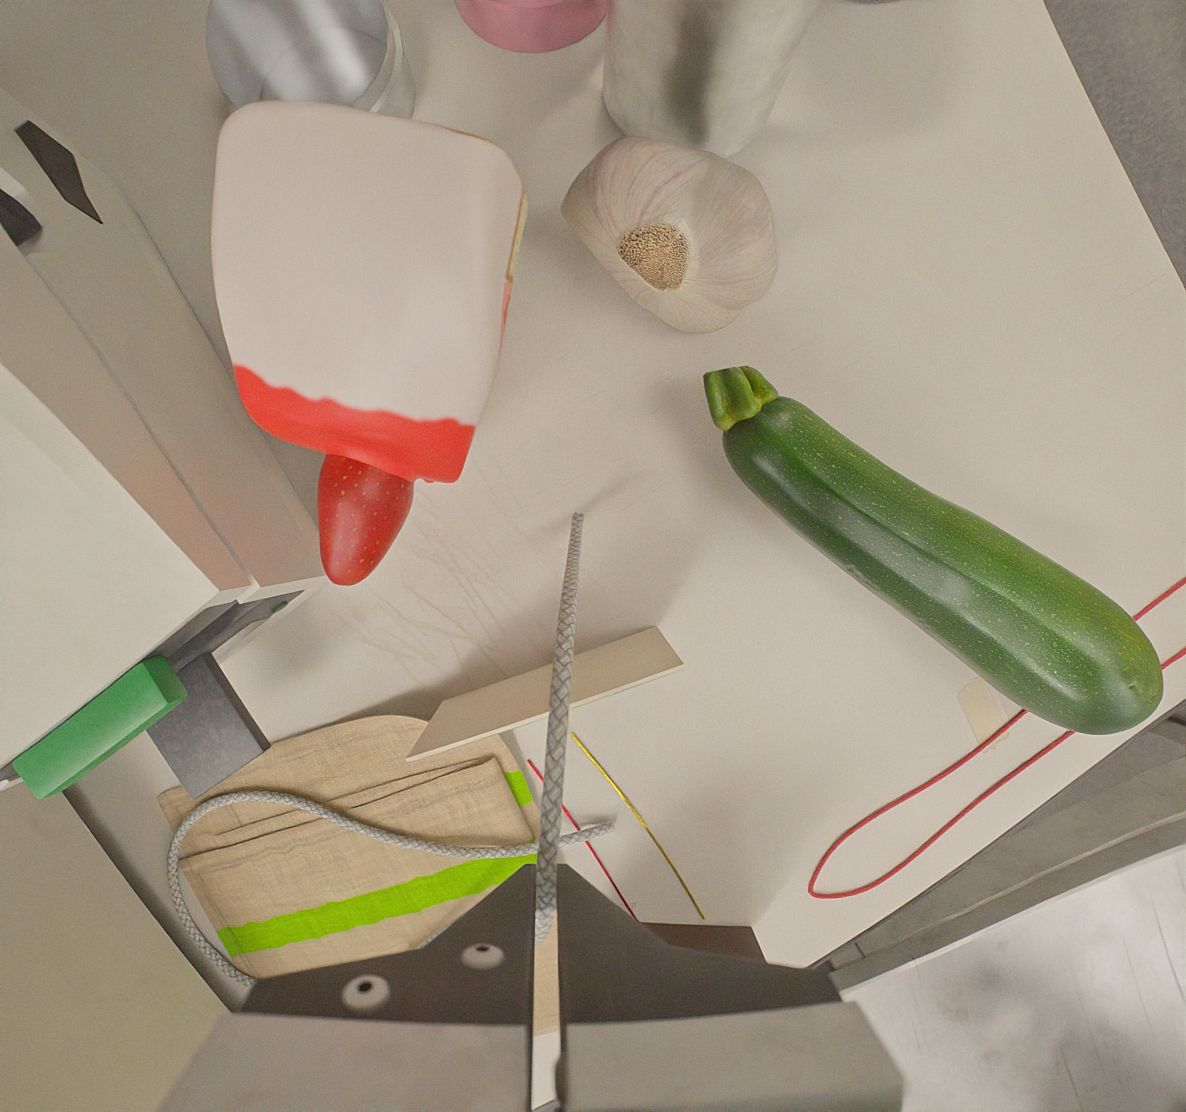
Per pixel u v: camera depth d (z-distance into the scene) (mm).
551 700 118
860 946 263
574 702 160
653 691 213
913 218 199
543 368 203
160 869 218
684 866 219
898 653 213
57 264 127
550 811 110
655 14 136
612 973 73
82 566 113
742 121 174
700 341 203
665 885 219
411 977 70
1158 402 206
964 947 237
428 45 192
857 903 222
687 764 215
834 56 194
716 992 68
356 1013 62
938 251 201
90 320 127
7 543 107
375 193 99
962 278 201
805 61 194
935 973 238
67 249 134
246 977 217
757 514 208
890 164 198
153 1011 186
